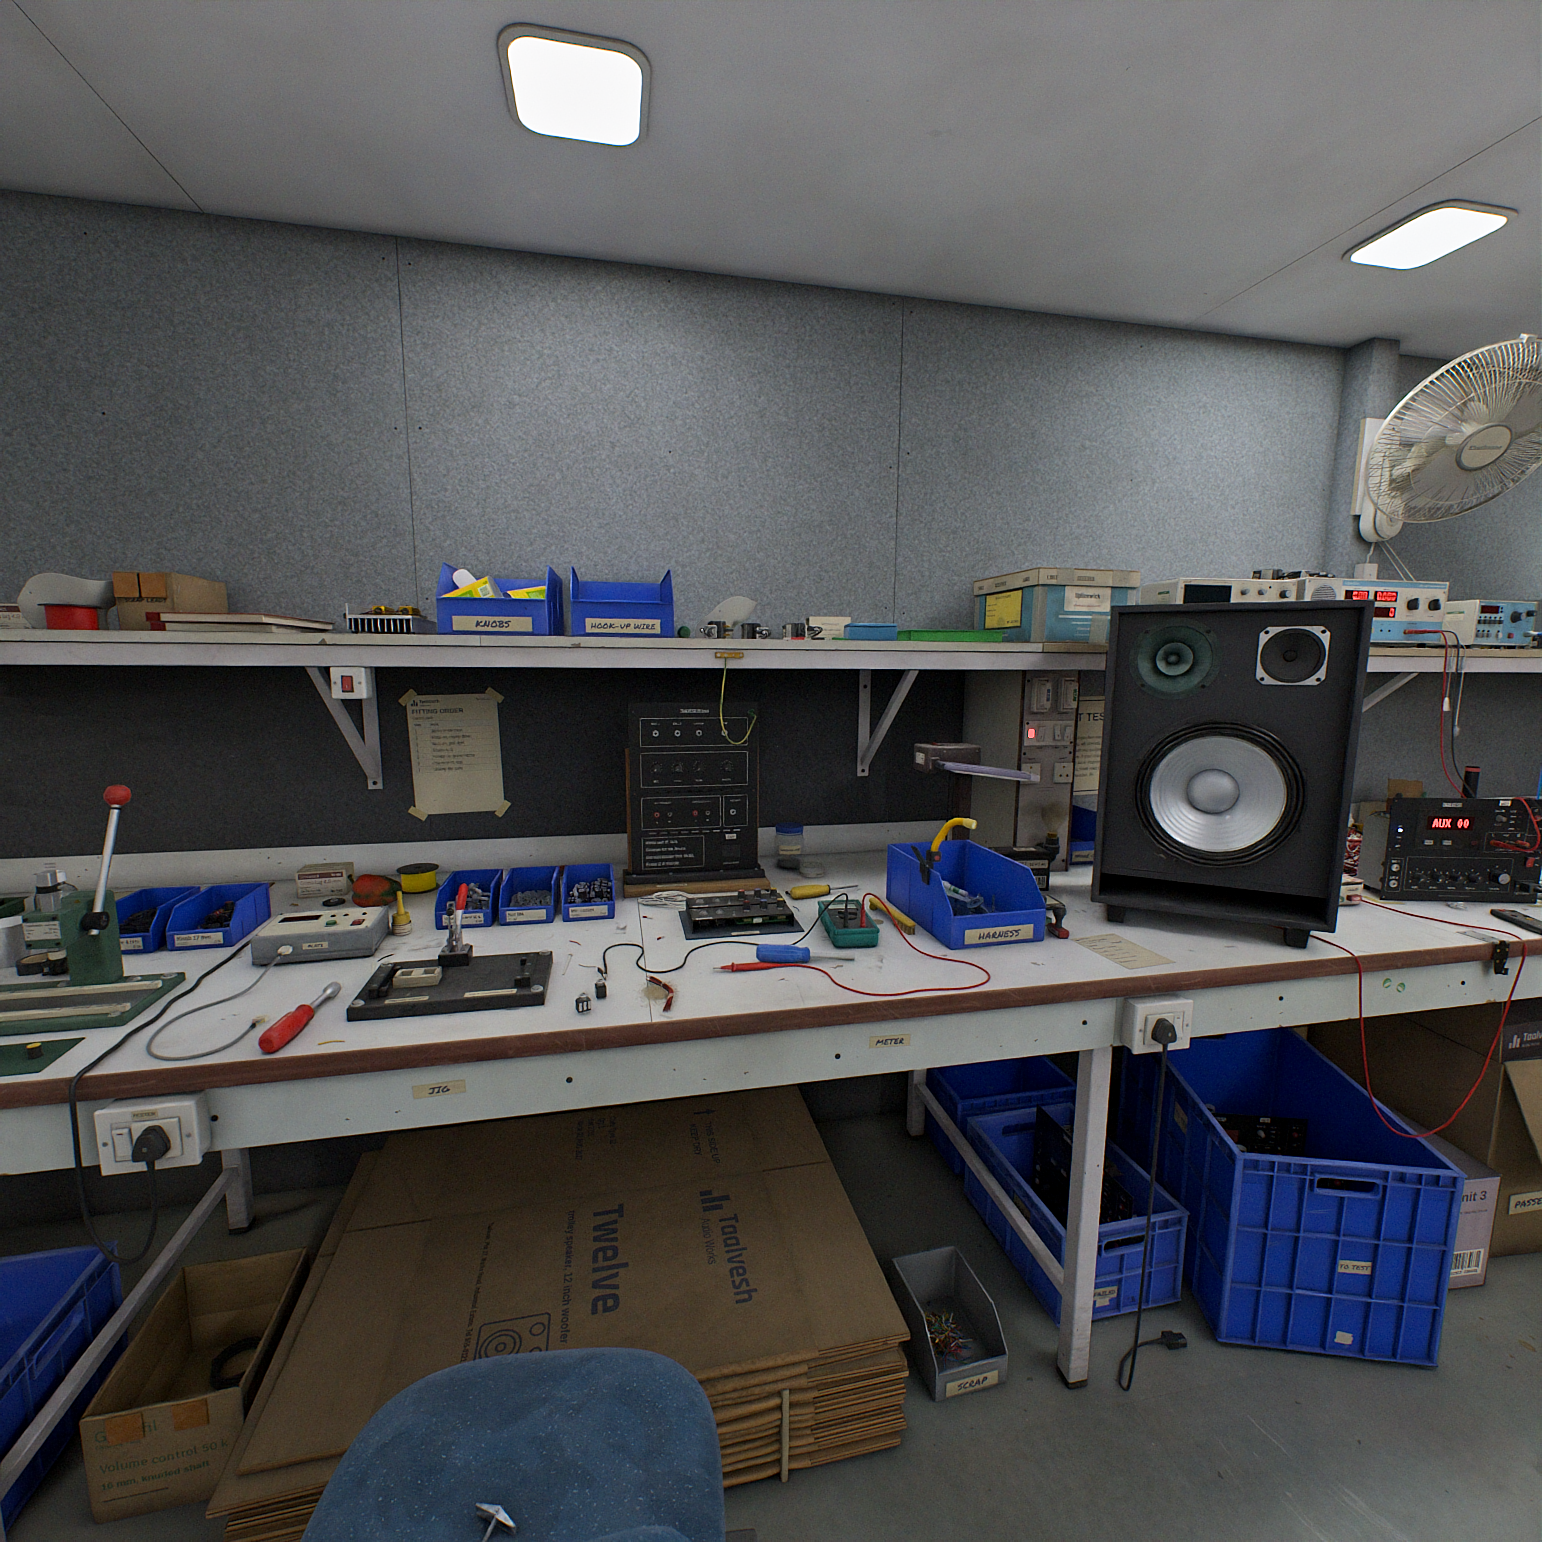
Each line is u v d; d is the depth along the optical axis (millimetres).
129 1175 1789
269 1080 970
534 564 1790
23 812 1638
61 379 1545
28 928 1042
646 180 1443
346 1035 1031
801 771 2005
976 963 1294
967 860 1670
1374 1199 1390
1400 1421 1317
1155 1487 1209
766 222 1577
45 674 1611
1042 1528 1151
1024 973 1253
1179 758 1418
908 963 1292
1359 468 2136
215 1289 1423
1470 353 1755
